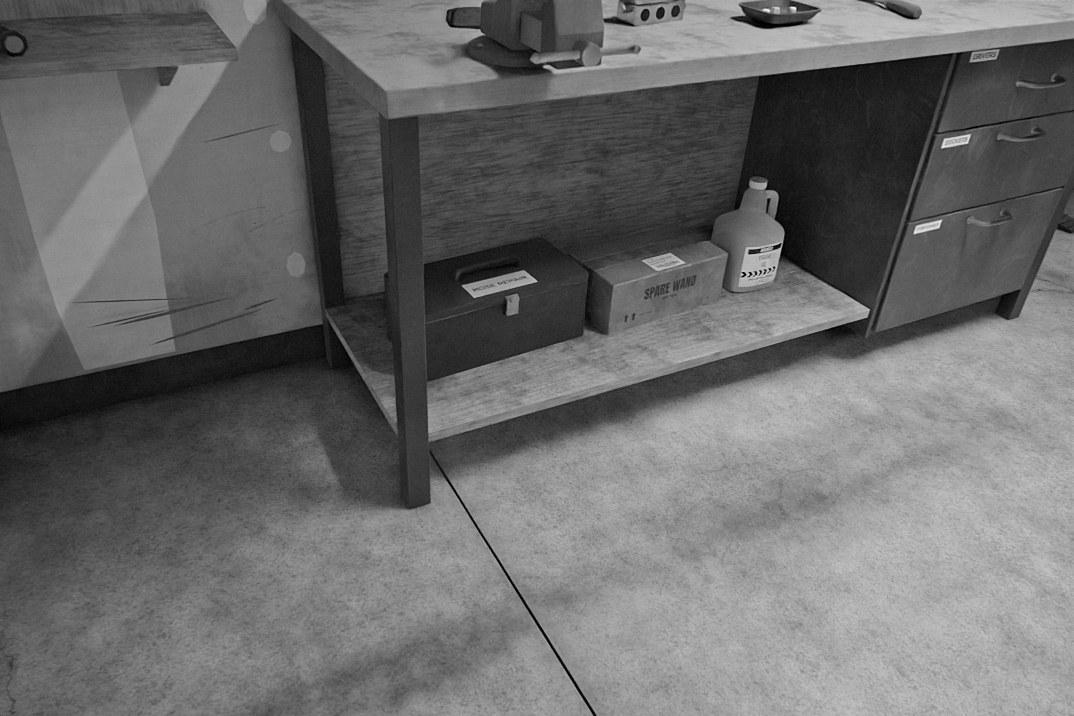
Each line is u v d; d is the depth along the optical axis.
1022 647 1.586
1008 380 2.319
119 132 1.745
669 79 1.481
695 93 2.323
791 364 2.332
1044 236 2.430
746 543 1.771
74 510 1.756
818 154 2.268
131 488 1.817
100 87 1.687
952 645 1.582
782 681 1.501
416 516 1.789
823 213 2.300
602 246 2.147
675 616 1.607
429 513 1.798
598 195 2.348
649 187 2.419
